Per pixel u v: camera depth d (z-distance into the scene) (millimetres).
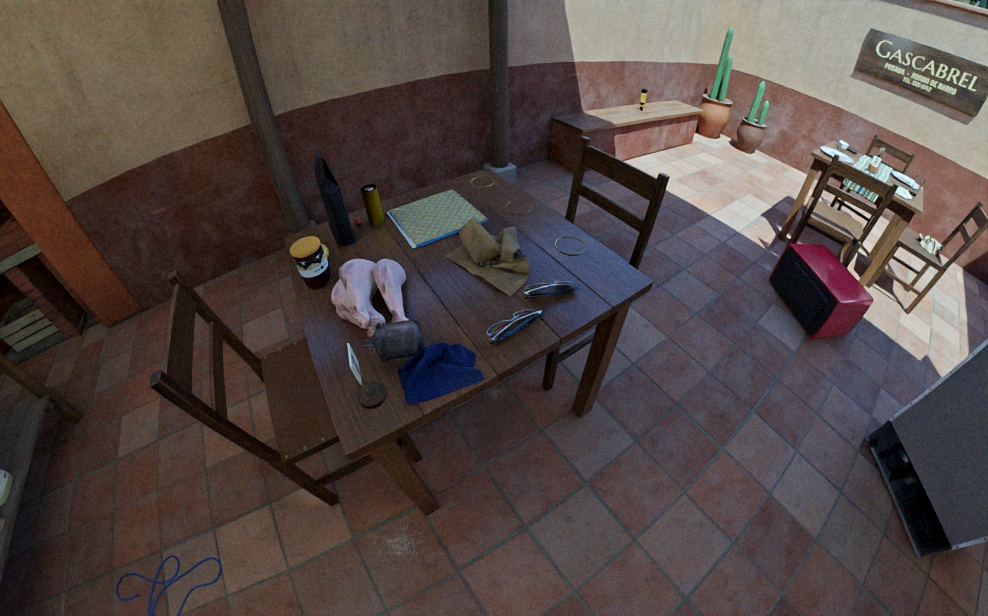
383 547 1042
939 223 2301
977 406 677
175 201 1680
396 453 744
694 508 1112
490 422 1419
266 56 1569
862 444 1181
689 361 1613
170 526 967
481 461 1298
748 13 3164
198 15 1225
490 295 892
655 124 3266
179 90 1379
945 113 1915
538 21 2360
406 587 947
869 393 1370
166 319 1807
